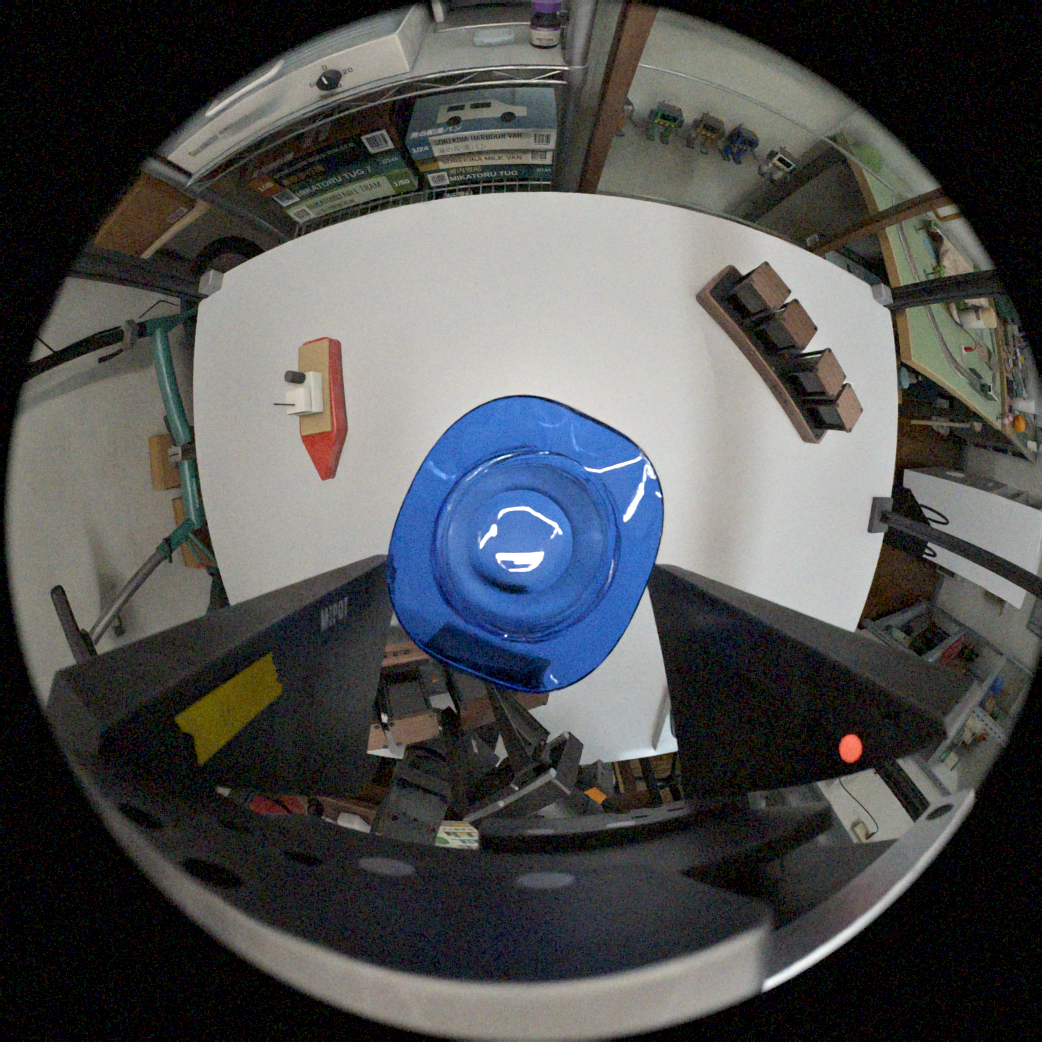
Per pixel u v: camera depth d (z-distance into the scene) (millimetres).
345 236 266
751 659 53
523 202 264
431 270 286
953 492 671
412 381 319
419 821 233
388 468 343
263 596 51
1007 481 577
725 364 315
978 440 745
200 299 259
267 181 261
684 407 329
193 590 804
